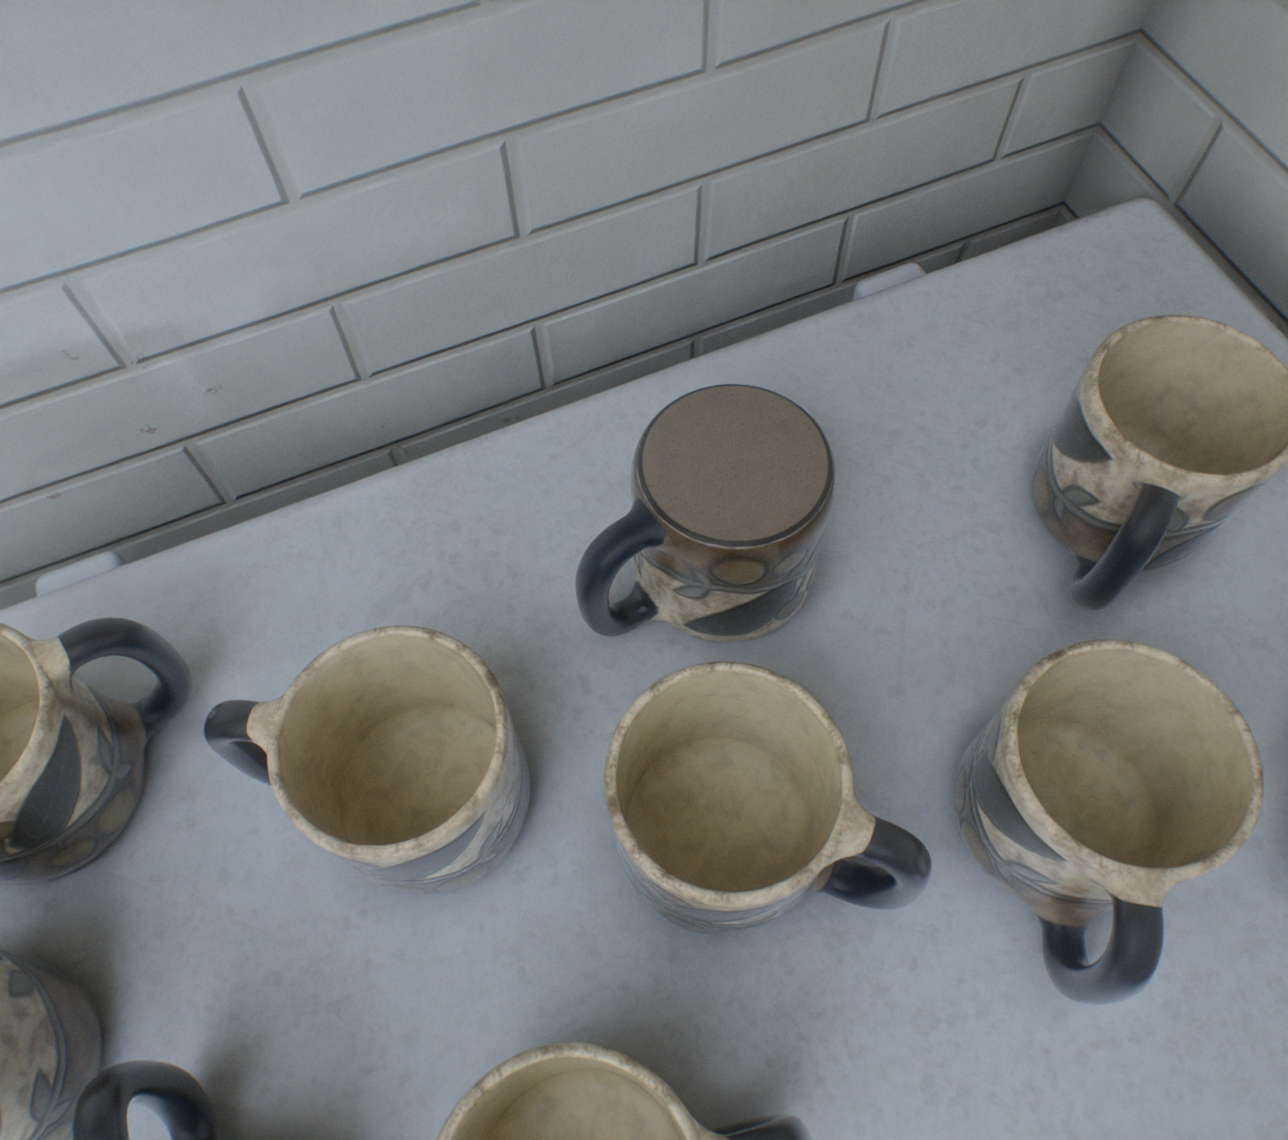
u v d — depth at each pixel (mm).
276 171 520
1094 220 677
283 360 628
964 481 587
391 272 605
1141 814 487
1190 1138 433
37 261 508
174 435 644
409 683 491
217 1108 450
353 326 628
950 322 641
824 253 755
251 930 485
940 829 496
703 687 445
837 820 400
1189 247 663
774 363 630
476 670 436
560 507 587
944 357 628
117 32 436
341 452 722
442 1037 461
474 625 554
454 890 490
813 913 480
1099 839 484
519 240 625
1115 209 682
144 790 518
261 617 561
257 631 557
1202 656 533
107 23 431
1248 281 686
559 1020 462
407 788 506
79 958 481
